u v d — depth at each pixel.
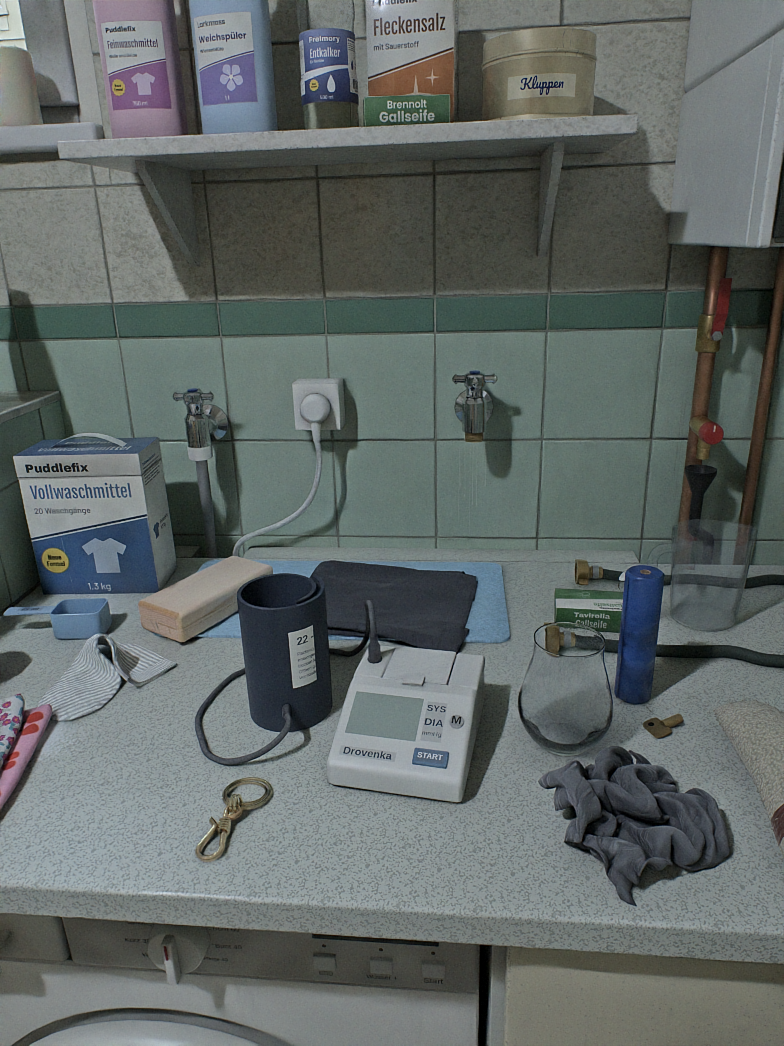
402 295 1.022
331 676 0.822
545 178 0.884
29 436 1.049
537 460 1.086
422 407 1.075
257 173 0.985
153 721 0.754
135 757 0.702
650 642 0.731
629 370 1.028
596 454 1.075
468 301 1.017
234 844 0.597
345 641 0.893
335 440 1.108
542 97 0.782
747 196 0.689
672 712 0.743
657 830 0.558
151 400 1.112
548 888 0.548
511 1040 0.600
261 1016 0.698
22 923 0.679
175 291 1.051
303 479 1.133
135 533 1.000
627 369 1.028
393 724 0.666
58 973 0.705
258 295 1.042
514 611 0.951
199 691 0.803
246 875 0.567
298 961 0.662
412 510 1.133
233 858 0.583
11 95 0.982
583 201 0.959
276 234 1.010
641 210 0.956
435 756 0.634
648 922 0.519
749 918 0.519
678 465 1.069
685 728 0.718
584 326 1.013
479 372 0.988
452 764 0.631
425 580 1.015
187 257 1.006
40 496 0.986
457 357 1.045
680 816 0.586
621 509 1.100
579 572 1.003
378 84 0.858
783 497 1.070
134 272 1.047
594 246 0.976
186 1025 0.701
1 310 1.086
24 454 0.972
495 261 0.995
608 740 0.705
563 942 0.530
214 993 0.693
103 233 1.033
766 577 0.993
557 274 0.993
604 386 1.039
